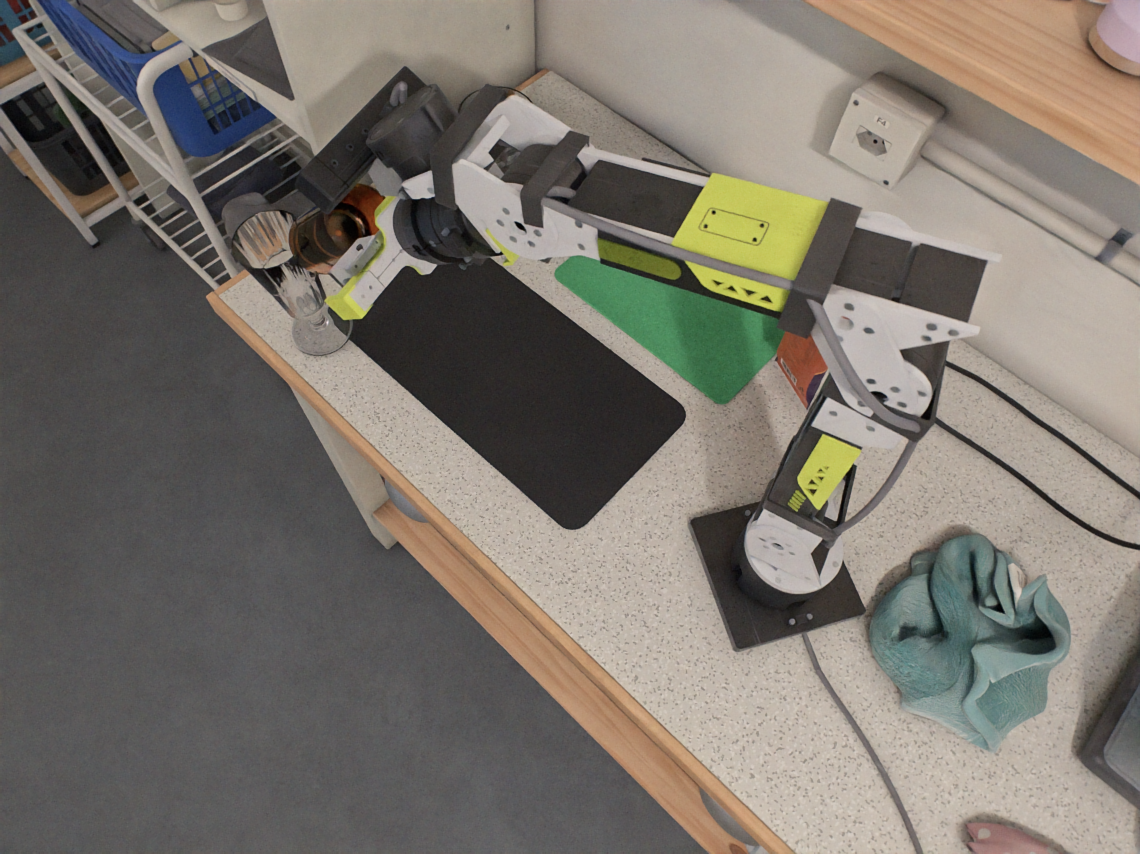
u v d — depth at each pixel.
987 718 0.715
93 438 1.853
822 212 0.453
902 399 0.460
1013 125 0.763
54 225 2.166
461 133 0.490
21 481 1.796
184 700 1.576
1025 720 0.717
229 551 1.727
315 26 0.878
